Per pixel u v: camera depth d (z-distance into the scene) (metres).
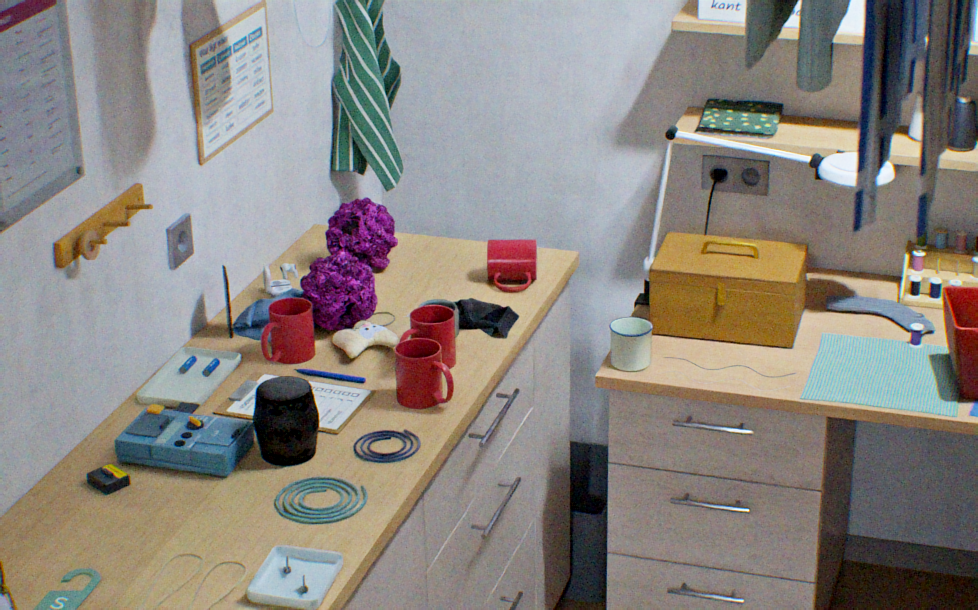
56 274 2.829
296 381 2.881
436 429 2.974
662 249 3.657
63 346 2.876
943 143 1.316
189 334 3.317
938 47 1.170
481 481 3.230
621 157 3.978
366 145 3.836
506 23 3.932
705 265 3.578
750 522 3.530
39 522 2.720
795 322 3.551
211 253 3.369
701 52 3.818
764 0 1.557
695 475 3.526
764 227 3.938
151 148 3.090
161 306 3.195
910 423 3.304
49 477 2.847
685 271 3.554
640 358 3.474
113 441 2.955
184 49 3.165
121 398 3.087
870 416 3.325
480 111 4.040
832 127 3.731
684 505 3.562
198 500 2.775
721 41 3.794
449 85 4.037
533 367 3.490
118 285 3.032
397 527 2.809
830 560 3.810
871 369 3.467
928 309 3.720
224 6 3.298
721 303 3.552
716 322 3.580
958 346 3.268
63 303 2.861
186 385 3.133
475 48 3.980
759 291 3.526
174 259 3.201
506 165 4.075
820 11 1.534
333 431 2.966
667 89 3.877
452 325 3.150
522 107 4.003
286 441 2.842
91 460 2.897
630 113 3.928
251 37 3.412
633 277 4.090
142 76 3.028
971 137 3.570
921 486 4.076
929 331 3.622
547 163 4.041
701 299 3.568
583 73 3.924
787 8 1.690
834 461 3.620
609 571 3.684
